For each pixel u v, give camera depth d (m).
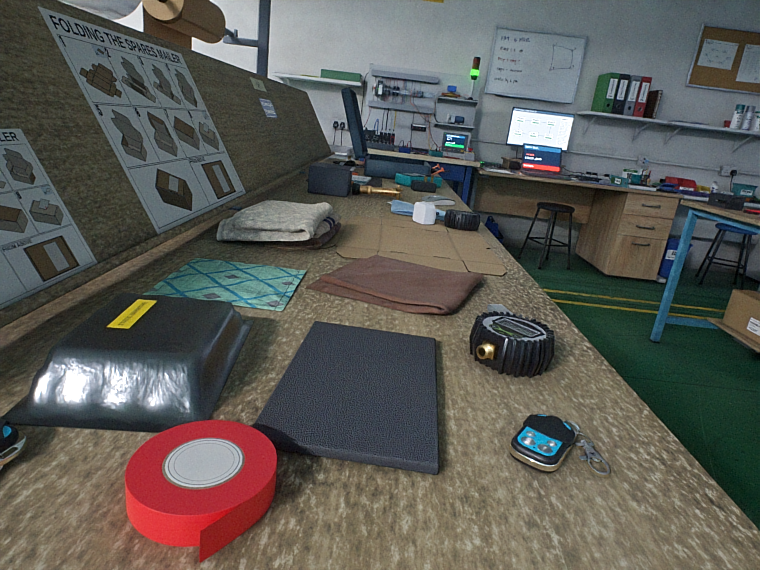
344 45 4.314
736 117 4.182
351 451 0.311
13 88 0.505
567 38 4.246
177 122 0.860
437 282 0.665
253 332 0.477
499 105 4.432
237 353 0.429
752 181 4.579
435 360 0.447
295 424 0.331
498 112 4.450
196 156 0.887
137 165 0.683
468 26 4.248
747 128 4.198
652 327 3.043
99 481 0.273
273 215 0.778
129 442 0.307
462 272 0.728
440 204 1.418
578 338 0.560
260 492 0.255
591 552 0.266
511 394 0.420
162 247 0.709
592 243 4.408
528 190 4.488
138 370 0.337
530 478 0.318
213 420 0.306
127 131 0.689
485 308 0.620
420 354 0.455
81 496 0.262
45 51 0.577
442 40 4.285
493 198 4.516
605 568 0.257
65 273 0.483
